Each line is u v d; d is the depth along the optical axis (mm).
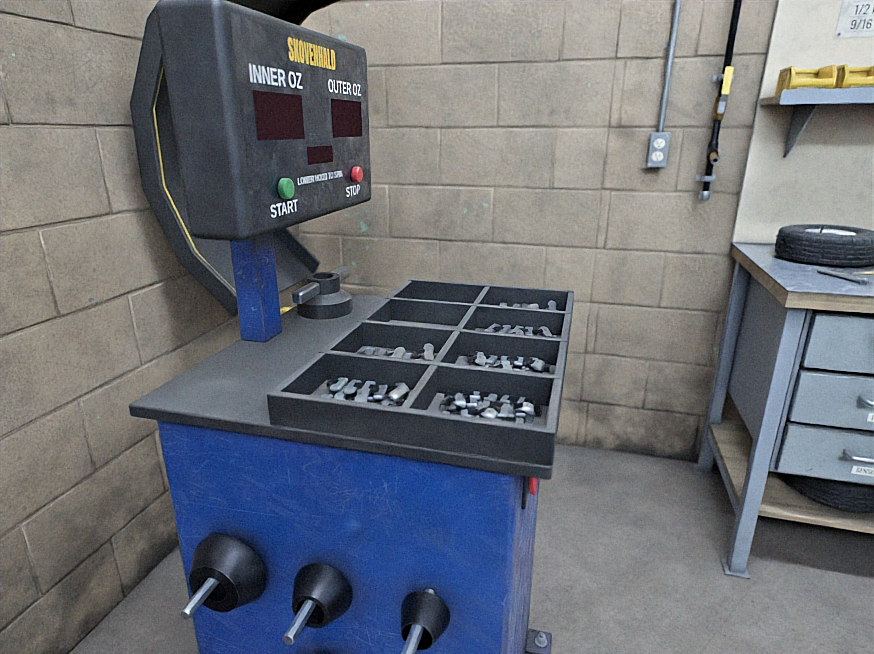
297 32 805
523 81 1905
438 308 1091
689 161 1854
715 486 2048
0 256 1144
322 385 842
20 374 1208
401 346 974
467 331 933
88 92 1305
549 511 1911
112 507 1487
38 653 1318
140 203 1482
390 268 2258
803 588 1602
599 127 1893
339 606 769
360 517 767
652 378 2125
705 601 1555
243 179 713
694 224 1912
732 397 1932
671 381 2110
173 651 1406
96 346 1389
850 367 1373
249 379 861
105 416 1435
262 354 956
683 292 1994
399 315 1118
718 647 1420
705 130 1814
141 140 1367
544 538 1786
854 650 1417
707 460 2101
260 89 729
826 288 1349
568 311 1035
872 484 1452
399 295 1166
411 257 2219
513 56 1888
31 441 1247
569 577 1633
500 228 2089
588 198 1973
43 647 1329
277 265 1754
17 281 1183
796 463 1484
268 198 770
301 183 854
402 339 969
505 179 2026
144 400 796
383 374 831
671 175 1881
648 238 1965
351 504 764
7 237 1155
